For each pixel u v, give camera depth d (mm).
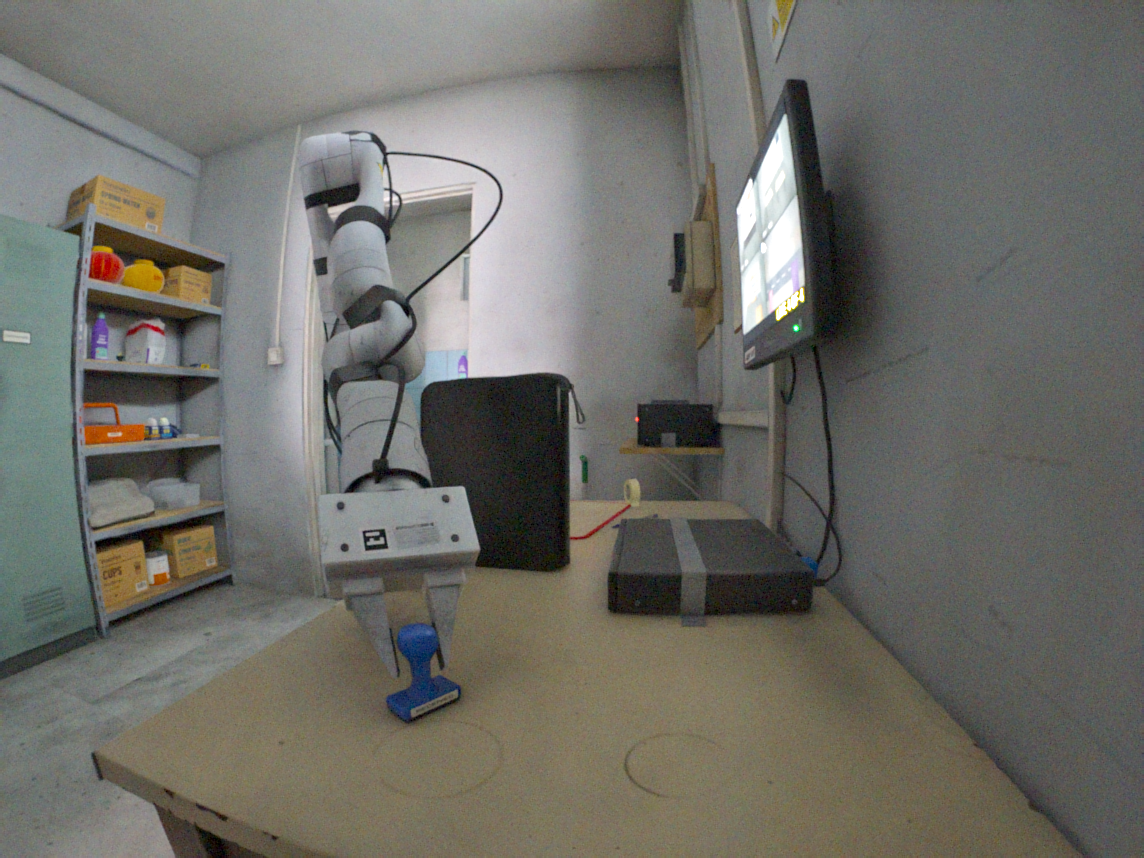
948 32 224
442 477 657
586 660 395
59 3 1012
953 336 294
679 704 322
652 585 486
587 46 1874
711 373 1669
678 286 2095
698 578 477
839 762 237
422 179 2211
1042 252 193
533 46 1868
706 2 1097
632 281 2120
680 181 2052
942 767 211
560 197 2131
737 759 254
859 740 254
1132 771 122
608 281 2134
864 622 439
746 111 853
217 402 2473
